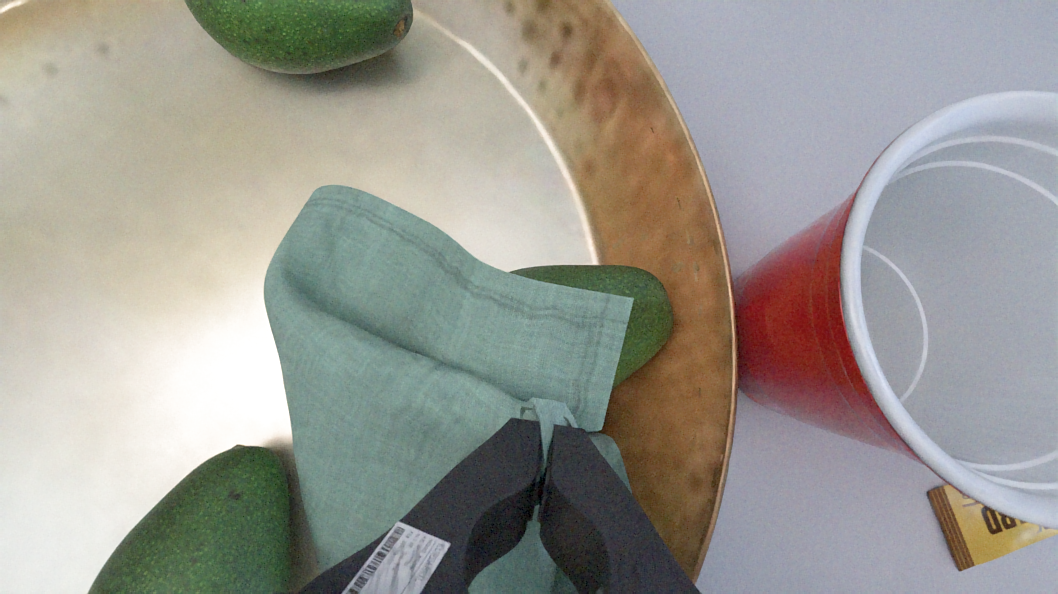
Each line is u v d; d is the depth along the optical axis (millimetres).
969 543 232
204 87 246
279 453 223
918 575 230
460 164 247
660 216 217
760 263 205
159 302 230
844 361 133
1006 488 121
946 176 161
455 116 250
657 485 201
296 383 195
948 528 232
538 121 252
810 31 268
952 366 195
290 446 224
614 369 169
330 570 107
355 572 107
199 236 235
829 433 237
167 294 231
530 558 184
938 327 204
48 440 219
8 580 210
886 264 213
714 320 199
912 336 214
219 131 243
